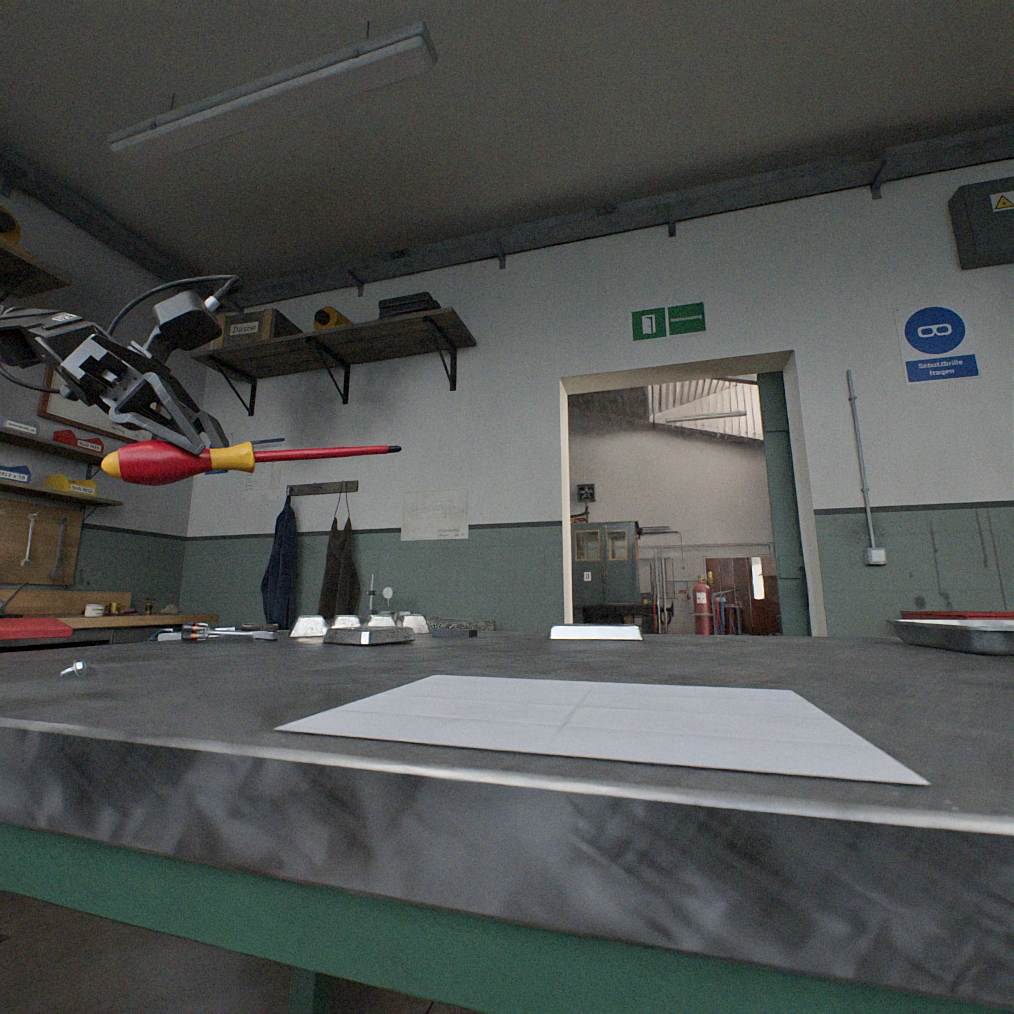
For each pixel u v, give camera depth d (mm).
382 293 3327
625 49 2063
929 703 274
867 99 2261
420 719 233
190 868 243
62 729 224
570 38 2023
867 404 2382
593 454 16233
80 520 2772
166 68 2130
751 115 2345
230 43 2036
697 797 149
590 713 246
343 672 397
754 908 139
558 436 2795
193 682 345
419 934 207
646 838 150
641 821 151
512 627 2673
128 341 3103
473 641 700
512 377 2942
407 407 3110
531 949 194
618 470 15908
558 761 178
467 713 246
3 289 2466
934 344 2343
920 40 2014
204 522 3405
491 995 195
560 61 2112
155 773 204
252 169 2646
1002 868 126
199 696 295
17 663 439
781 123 2383
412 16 1945
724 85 2207
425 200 2859
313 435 3276
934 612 1857
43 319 510
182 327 499
